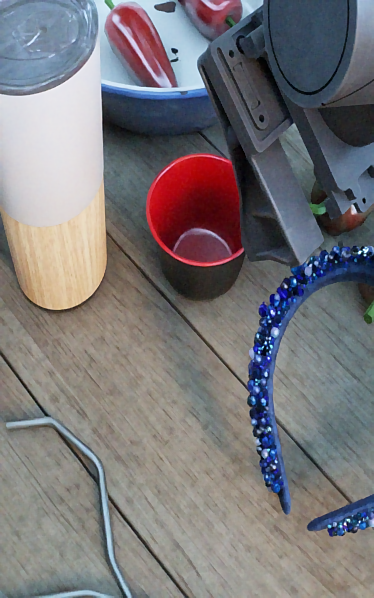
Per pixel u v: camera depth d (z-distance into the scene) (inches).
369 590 19.28
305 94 11.10
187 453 20.98
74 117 17.89
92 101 18.31
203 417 21.50
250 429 21.37
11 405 21.49
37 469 20.61
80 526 19.91
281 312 18.54
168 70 26.45
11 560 19.39
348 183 15.08
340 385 22.09
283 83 11.53
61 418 21.35
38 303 22.69
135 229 24.50
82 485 20.45
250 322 23.00
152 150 26.10
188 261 20.97
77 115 17.94
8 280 23.46
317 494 20.51
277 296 18.85
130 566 19.45
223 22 27.81
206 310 23.16
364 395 21.96
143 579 19.31
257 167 15.15
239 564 19.56
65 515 20.03
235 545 19.80
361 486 20.64
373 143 15.52
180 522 20.05
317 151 14.92
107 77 27.57
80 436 21.11
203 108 24.05
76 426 21.25
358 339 22.83
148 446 21.04
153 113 23.99
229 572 19.45
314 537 19.94
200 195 23.51
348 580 19.41
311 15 10.73
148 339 22.63
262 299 23.40
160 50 26.52
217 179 23.10
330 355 22.55
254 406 18.59
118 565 19.27
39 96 16.85
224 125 15.61
